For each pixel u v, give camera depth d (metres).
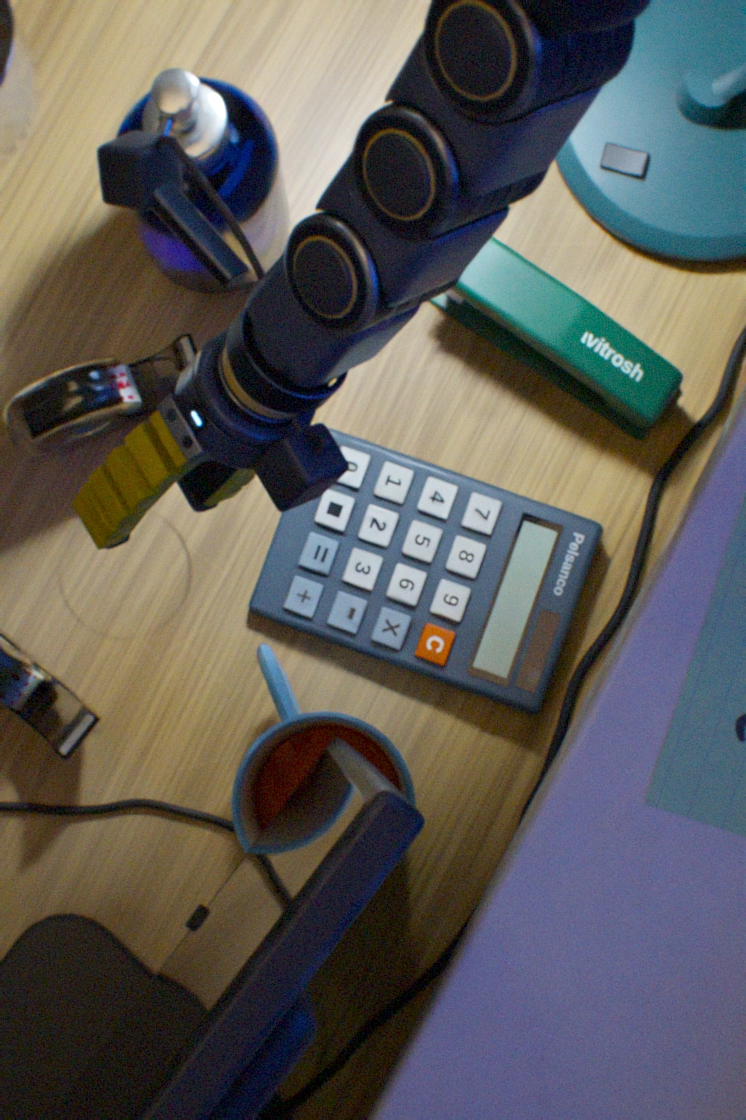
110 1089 0.747
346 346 0.734
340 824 0.664
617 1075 0.765
